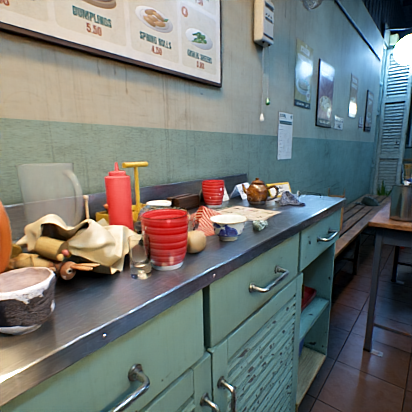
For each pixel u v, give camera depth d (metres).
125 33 0.865
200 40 1.118
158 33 0.959
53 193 0.774
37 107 0.720
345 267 2.645
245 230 0.749
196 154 1.204
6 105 0.670
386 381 1.344
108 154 0.888
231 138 1.387
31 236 0.451
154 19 0.940
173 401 0.486
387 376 1.373
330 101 2.420
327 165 2.599
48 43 0.723
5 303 0.301
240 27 1.340
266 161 1.690
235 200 1.207
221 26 1.233
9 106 0.674
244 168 1.510
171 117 1.072
